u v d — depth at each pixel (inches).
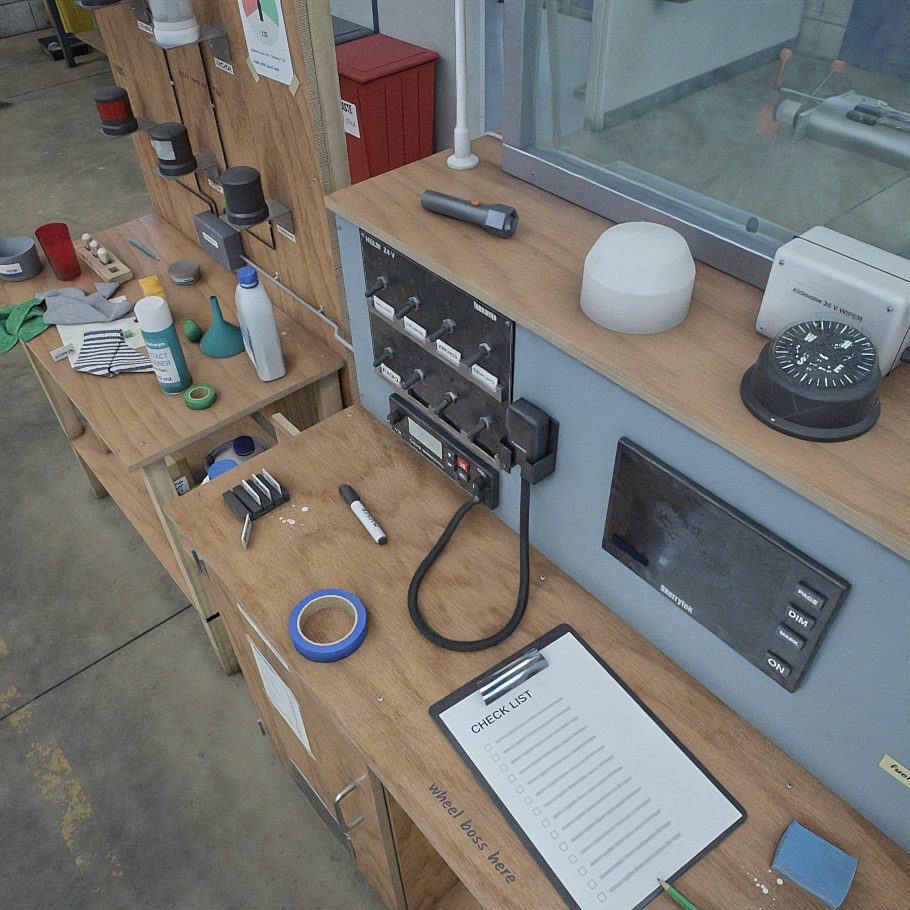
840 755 34.57
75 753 76.94
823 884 32.61
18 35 245.43
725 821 35.20
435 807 36.19
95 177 170.18
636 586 40.60
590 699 39.62
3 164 176.43
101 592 90.78
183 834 71.16
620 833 34.97
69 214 158.19
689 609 37.25
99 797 73.78
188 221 82.57
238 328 70.30
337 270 62.49
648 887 33.36
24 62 226.60
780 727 36.89
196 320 73.52
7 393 117.55
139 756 76.54
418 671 41.23
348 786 48.03
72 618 88.31
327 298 65.62
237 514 49.27
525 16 40.86
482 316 39.73
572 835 34.96
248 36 55.66
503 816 35.71
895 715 30.99
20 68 222.94
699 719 38.88
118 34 73.66
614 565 41.25
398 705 39.88
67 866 69.47
